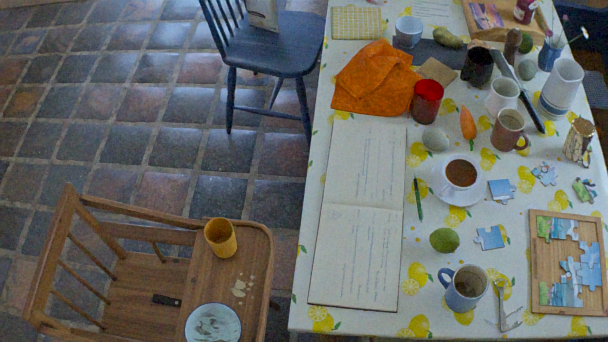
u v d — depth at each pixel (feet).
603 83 6.103
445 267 3.760
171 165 7.487
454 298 3.397
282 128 7.795
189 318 3.488
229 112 7.351
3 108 8.429
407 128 4.518
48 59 9.086
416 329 3.502
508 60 4.748
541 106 4.511
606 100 5.935
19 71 8.971
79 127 8.014
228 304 3.708
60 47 9.261
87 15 9.802
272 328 6.061
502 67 4.411
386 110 4.624
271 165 7.411
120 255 4.541
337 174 4.234
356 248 3.853
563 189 4.088
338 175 4.228
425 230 3.946
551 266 3.684
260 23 6.760
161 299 4.323
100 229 4.151
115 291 4.434
